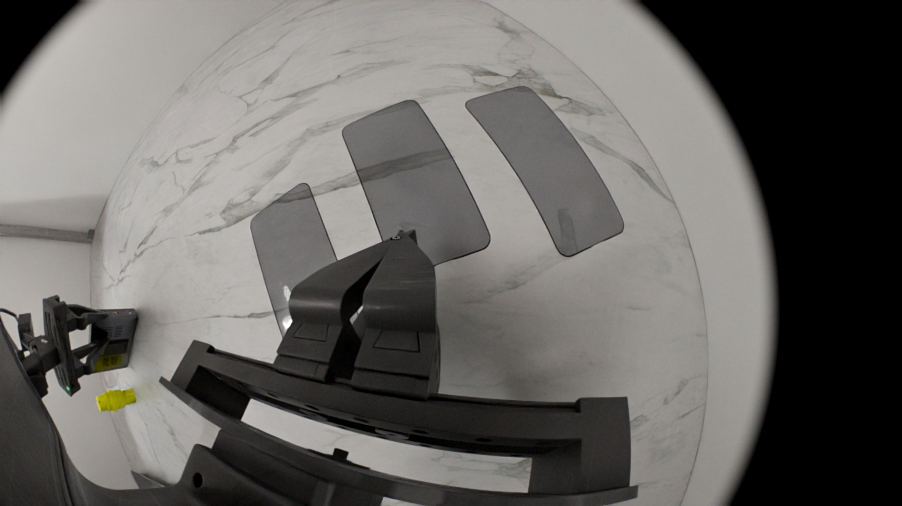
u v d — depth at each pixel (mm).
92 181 379
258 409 211
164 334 275
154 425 318
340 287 72
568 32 60
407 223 158
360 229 170
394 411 52
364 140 167
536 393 130
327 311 71
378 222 165
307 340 72
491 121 131
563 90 102
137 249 319
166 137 304
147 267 297
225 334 223
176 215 262
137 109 300
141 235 313
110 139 316
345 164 173
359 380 60
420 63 145
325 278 80
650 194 85
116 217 399
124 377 371
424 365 56
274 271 197
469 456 146
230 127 227
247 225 210
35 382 105
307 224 185
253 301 207
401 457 163
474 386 146
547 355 128
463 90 136
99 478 342
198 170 247
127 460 468
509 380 137
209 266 231
